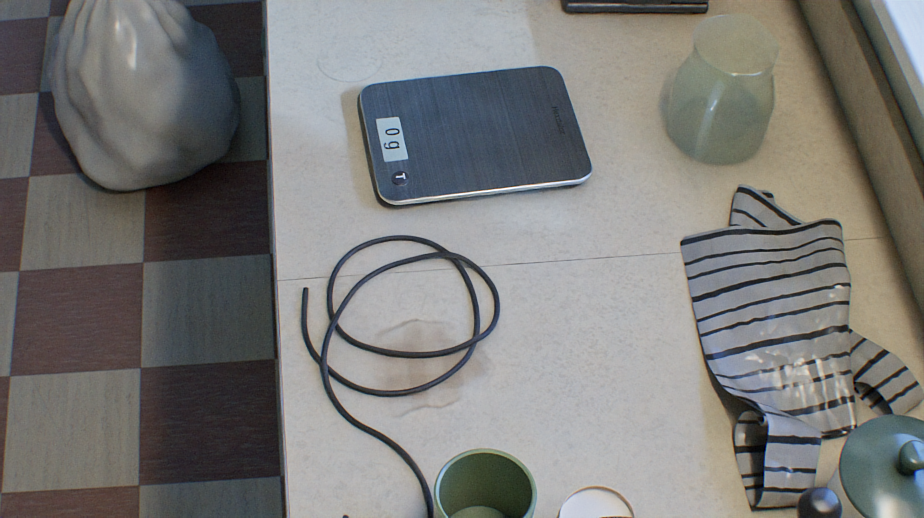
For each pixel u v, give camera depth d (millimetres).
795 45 1574
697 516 1193
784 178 1444
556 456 1227
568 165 1420
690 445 1238
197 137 2483
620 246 1379
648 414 1258
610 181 1432
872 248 1389
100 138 2472
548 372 1283
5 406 2287
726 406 1265
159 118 2404
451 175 1406
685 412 1260
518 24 1576
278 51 1536
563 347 1301
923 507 1045
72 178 2609
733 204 1402
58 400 2300
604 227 1394
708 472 1221
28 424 2268
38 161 2634
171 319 2414
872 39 1451
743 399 1254
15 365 2340
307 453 1220
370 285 1338
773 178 1443
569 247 1376
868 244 1392
